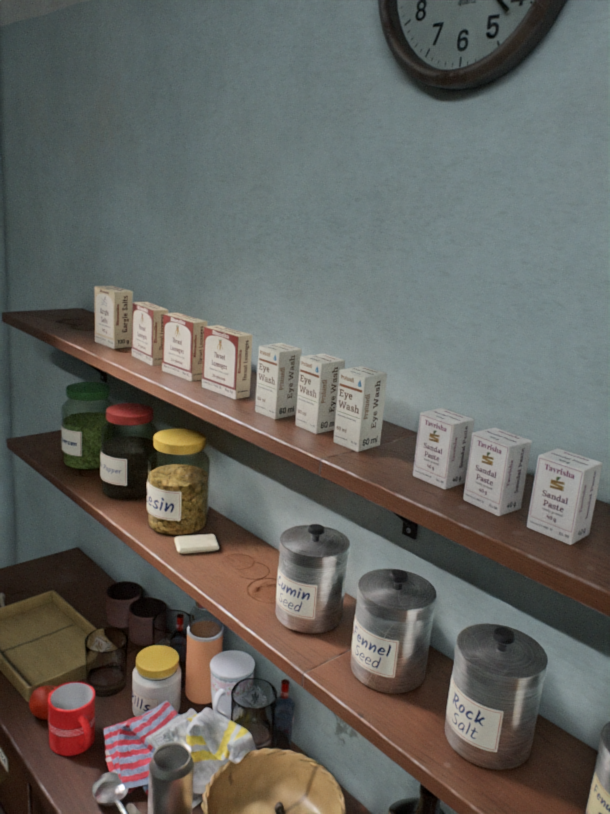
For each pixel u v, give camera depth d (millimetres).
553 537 744
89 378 1846
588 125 812
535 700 838
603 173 806
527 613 950
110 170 1635
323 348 1181
